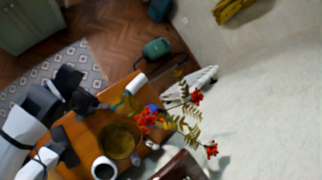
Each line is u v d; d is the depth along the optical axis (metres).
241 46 1.105
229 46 1.225
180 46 1.759
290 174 0.118
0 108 0.671
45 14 0.762
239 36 1.064
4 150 0.075
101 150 0.350
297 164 0.121
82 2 1.299
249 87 0.518
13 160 0.081
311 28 0.439
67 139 0.389
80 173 0.380
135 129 0.521
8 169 0.069
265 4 0.691
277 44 0.692
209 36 1.370
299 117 0.194
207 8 1.166
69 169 0.365
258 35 0.895
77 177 0.369
